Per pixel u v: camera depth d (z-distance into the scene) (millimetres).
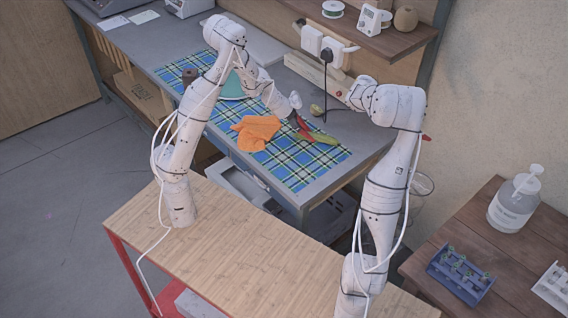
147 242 1433
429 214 2094
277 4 2080
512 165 1601
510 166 1609
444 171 1878
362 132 1741
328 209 2266
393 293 1316
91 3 2385
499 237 1443
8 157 2805
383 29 1469
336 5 1529
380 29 1435
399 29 1450
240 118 1791
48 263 2268
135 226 1477
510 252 1403
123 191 2617
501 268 1361
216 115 1802
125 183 2662
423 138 1372
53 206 2531
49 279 2204
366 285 1004
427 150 1894
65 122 3052
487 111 1569
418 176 2020
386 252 981
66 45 2824
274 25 2182
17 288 2168
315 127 1757
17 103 2818
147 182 2670
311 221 2211
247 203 1552
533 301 1285
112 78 3068
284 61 2045
